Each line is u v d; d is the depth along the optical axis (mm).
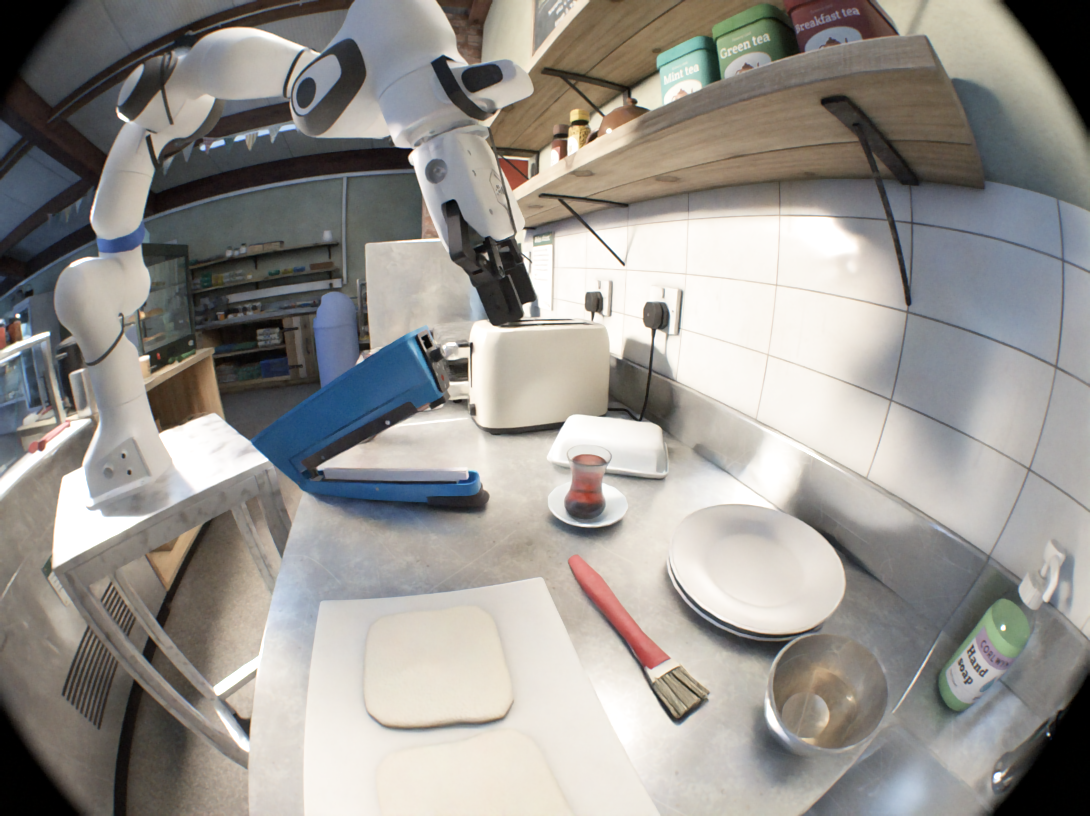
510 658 252
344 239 4017
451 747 167
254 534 789
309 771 129
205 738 312
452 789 137
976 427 184
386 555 378
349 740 163
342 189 3815
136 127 217
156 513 336
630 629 275
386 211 4112
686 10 318
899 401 281
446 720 187
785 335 435
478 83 219
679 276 630
